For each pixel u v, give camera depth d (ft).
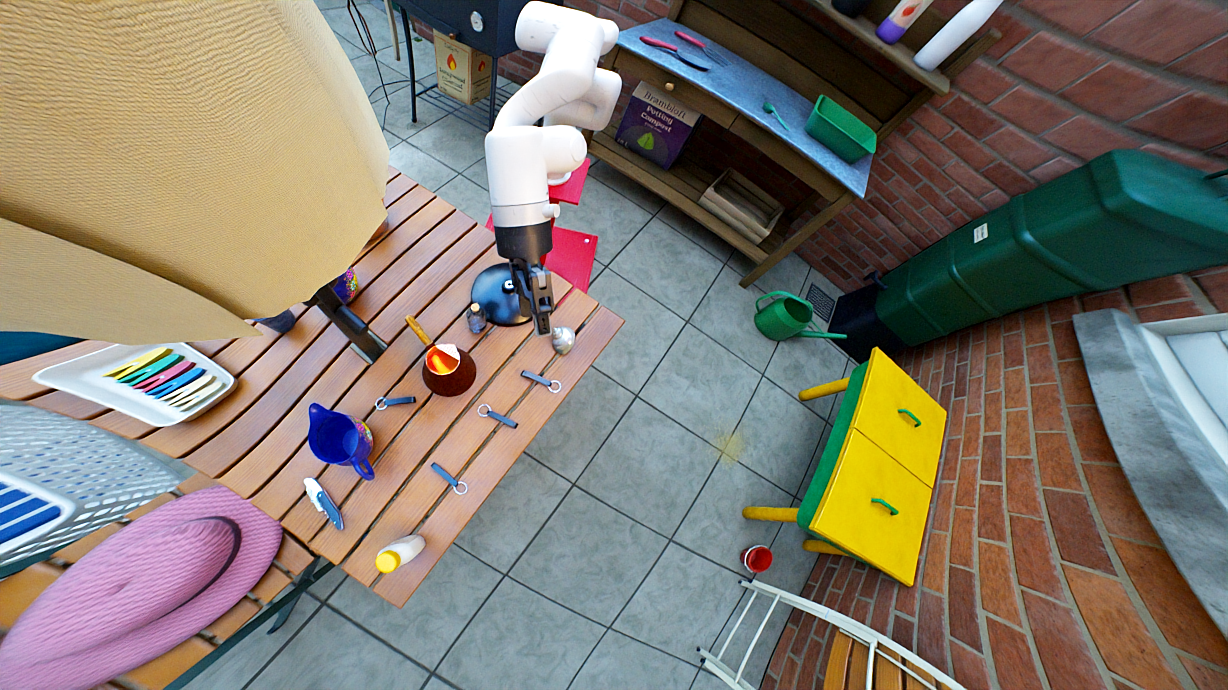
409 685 3.276
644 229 6.409
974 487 3.685
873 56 3.844
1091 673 2.618
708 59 4.272
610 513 4.636
